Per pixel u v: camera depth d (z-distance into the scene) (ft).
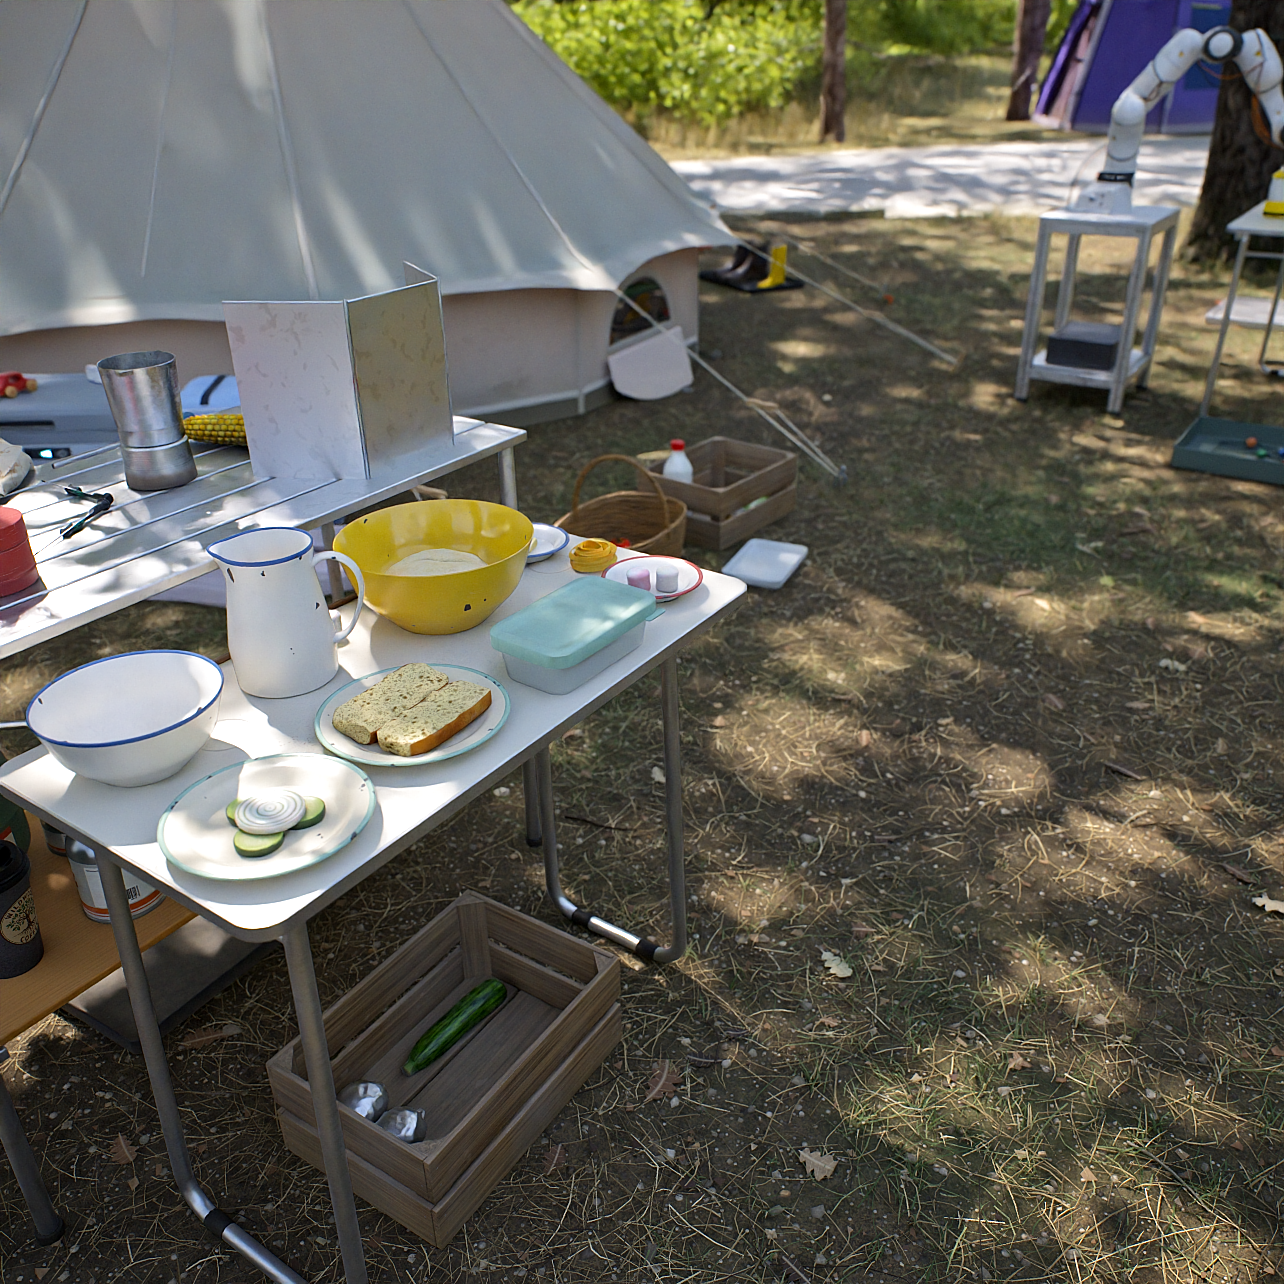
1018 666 8.800
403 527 4.887
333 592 7.104
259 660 4.068
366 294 12.422
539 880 6.695
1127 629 9.286
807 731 8.019
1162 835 6.949
